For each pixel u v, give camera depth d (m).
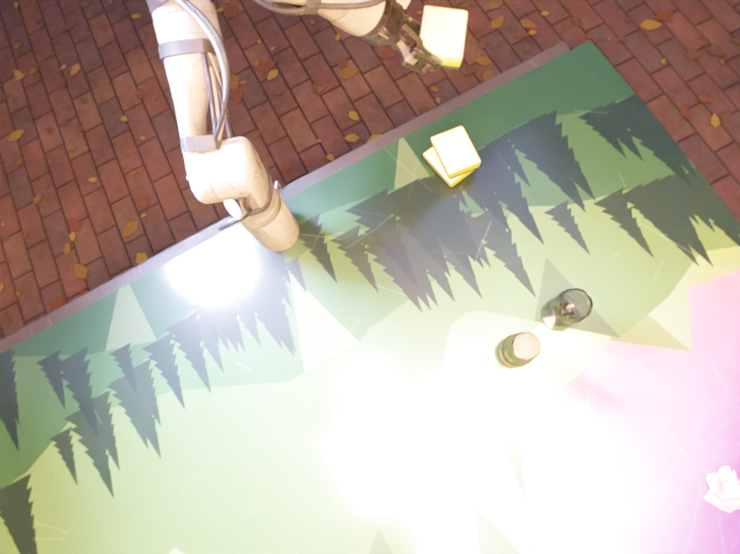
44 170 2.172
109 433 0.954
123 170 2.125
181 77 0.681
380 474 0.882
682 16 2.026
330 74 2.134
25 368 1.009
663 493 0.823
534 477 0.853
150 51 2.278
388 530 0.856
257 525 0.882
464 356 0.920
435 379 0.915
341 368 0.939
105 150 2.162
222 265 1.020
